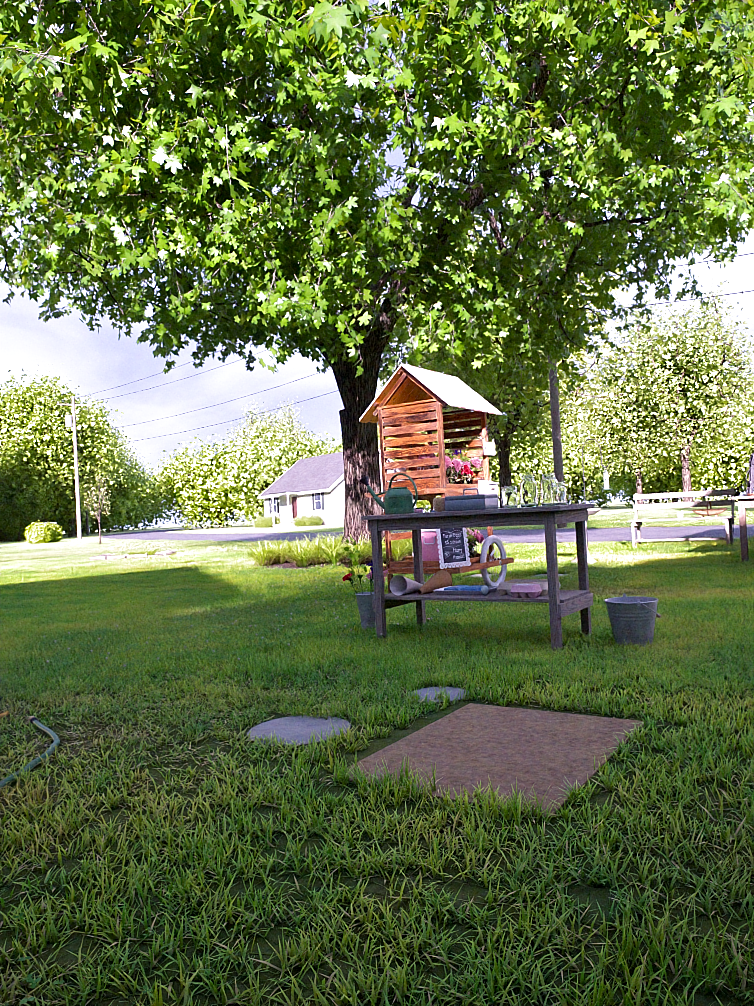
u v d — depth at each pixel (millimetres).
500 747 2449
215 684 3637
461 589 4504
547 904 1463
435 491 6365
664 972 1174
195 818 2008
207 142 7607
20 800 2183
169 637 5112
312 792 2065
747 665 3245
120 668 4031
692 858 1614
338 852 1736
